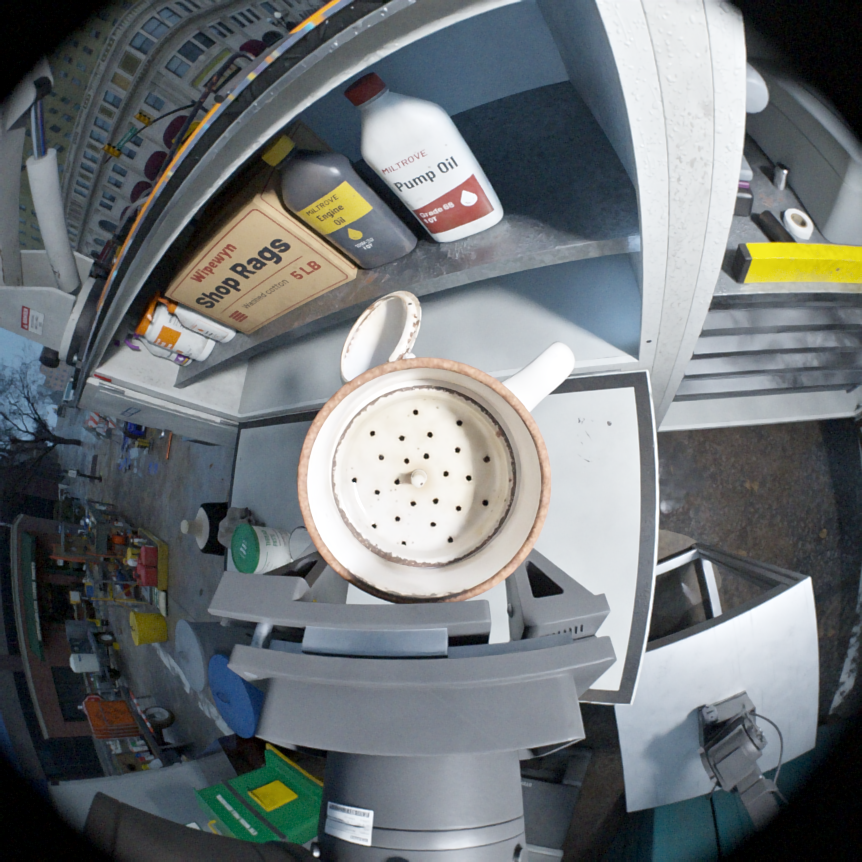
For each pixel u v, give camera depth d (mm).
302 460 114
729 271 307
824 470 757
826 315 267
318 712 64
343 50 112
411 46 341
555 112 362
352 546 136
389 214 376
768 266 246
